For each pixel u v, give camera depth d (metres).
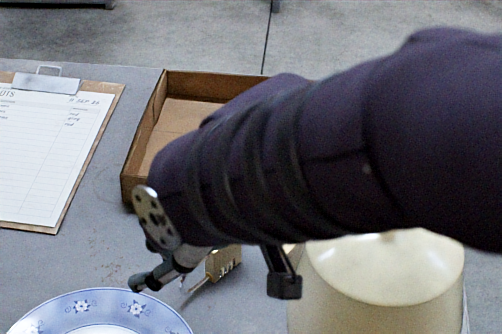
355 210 0.370
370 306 0.763
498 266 2.064
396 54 0.336
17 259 1.051
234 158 0.437
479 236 0.299
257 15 2.890
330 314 0.789
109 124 1.251
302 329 0.827
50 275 1.033
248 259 1.059
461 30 0.336
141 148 1.175
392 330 0.773
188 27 2.827
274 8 2.891
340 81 0.371
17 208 1.110
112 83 1.321
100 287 1.021
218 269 1.020
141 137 1.171
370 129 0.328
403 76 0.321
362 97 0.342
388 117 0.321
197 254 0.718
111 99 1.287
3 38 2.761
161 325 0.961
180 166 0.503
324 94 0.377
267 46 2.751
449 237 0.317
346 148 0.348
